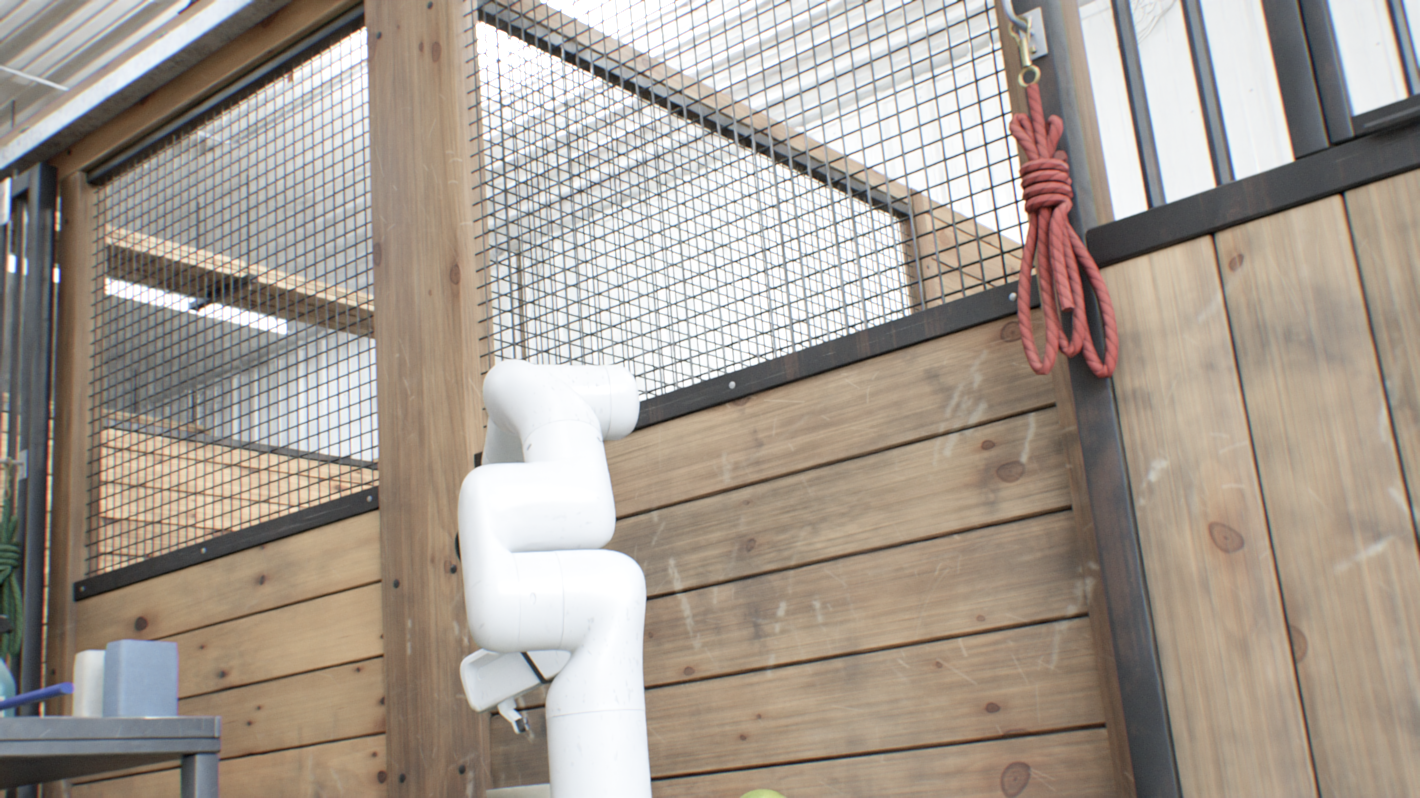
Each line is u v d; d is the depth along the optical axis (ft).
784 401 7.157
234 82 10.727
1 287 12.011
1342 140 5.380
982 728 6.236
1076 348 5.779
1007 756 6.145
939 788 6.317
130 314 27.808
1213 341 5.586
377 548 8.904
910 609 6.544
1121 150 19.390
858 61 20.870
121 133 11.529
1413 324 5.146
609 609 4.693
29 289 11.585
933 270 14.128
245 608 9.650
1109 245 5.888
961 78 21.127
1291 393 5.374
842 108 22.351
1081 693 5.986
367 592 8.898
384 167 9.335
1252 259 5.541
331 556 9.170
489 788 7.977
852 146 22.156
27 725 7.162
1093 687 5.958
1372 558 5.114
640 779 4.607
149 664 7.989
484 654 6.586
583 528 4.925
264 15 10.324
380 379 9.030
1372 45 17.563
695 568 7.342
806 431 7.047
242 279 22.264
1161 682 5.504
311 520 9.320
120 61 11.719
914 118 21.517
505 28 10.199
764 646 7.008
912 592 6.551
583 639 4.705
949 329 6.614
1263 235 5.529
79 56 19.070
